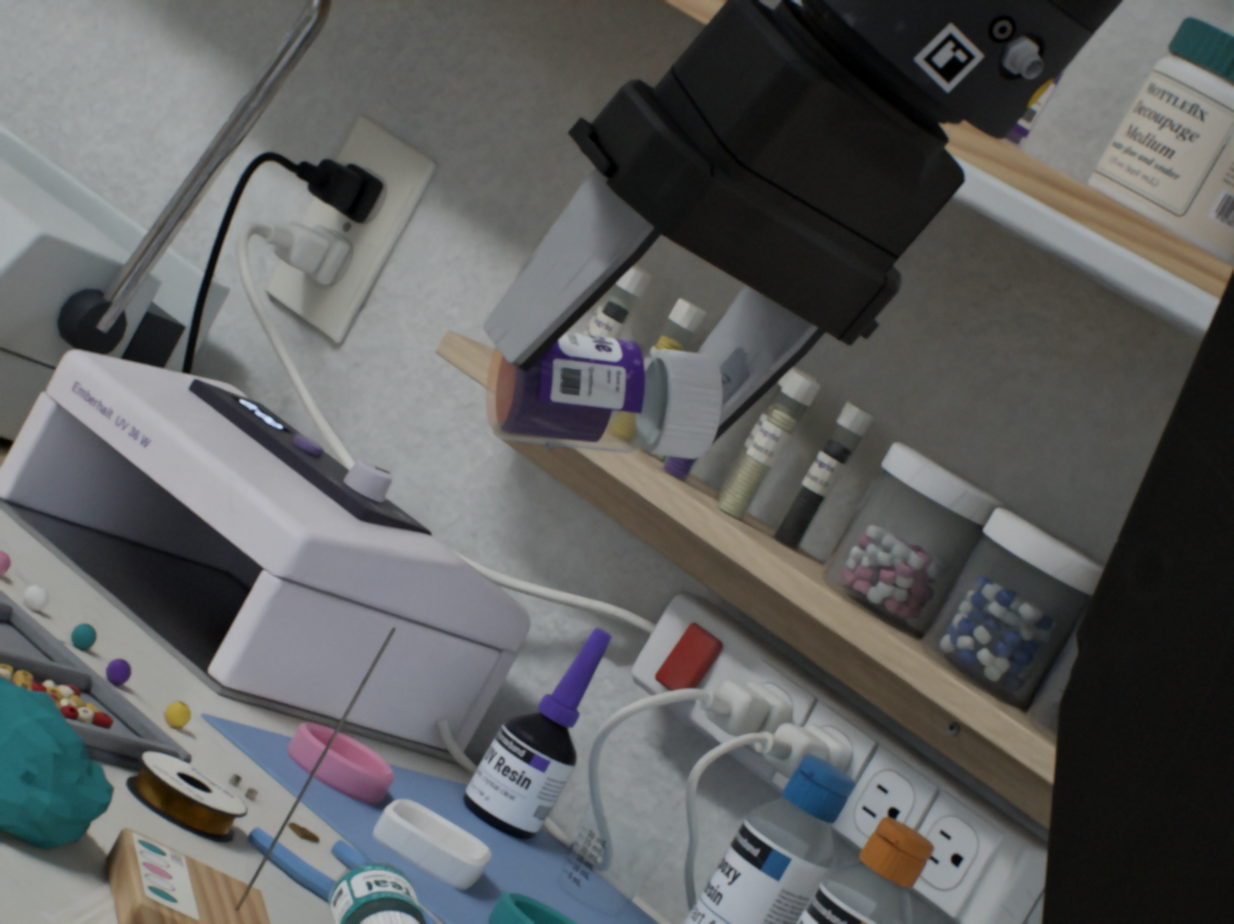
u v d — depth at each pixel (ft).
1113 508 5.554
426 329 6.525
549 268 3.566
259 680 5.701
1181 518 1.600
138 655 5.623
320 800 5.353
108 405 5.954
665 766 5.977
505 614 5.996
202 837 4.863
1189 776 1.584
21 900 4.216
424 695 5.964
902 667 5.423
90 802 4.419
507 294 3.594
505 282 6.431
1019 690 5.587
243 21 7.000
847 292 3.620
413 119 6.660
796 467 5.945
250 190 6.886
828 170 3.514
